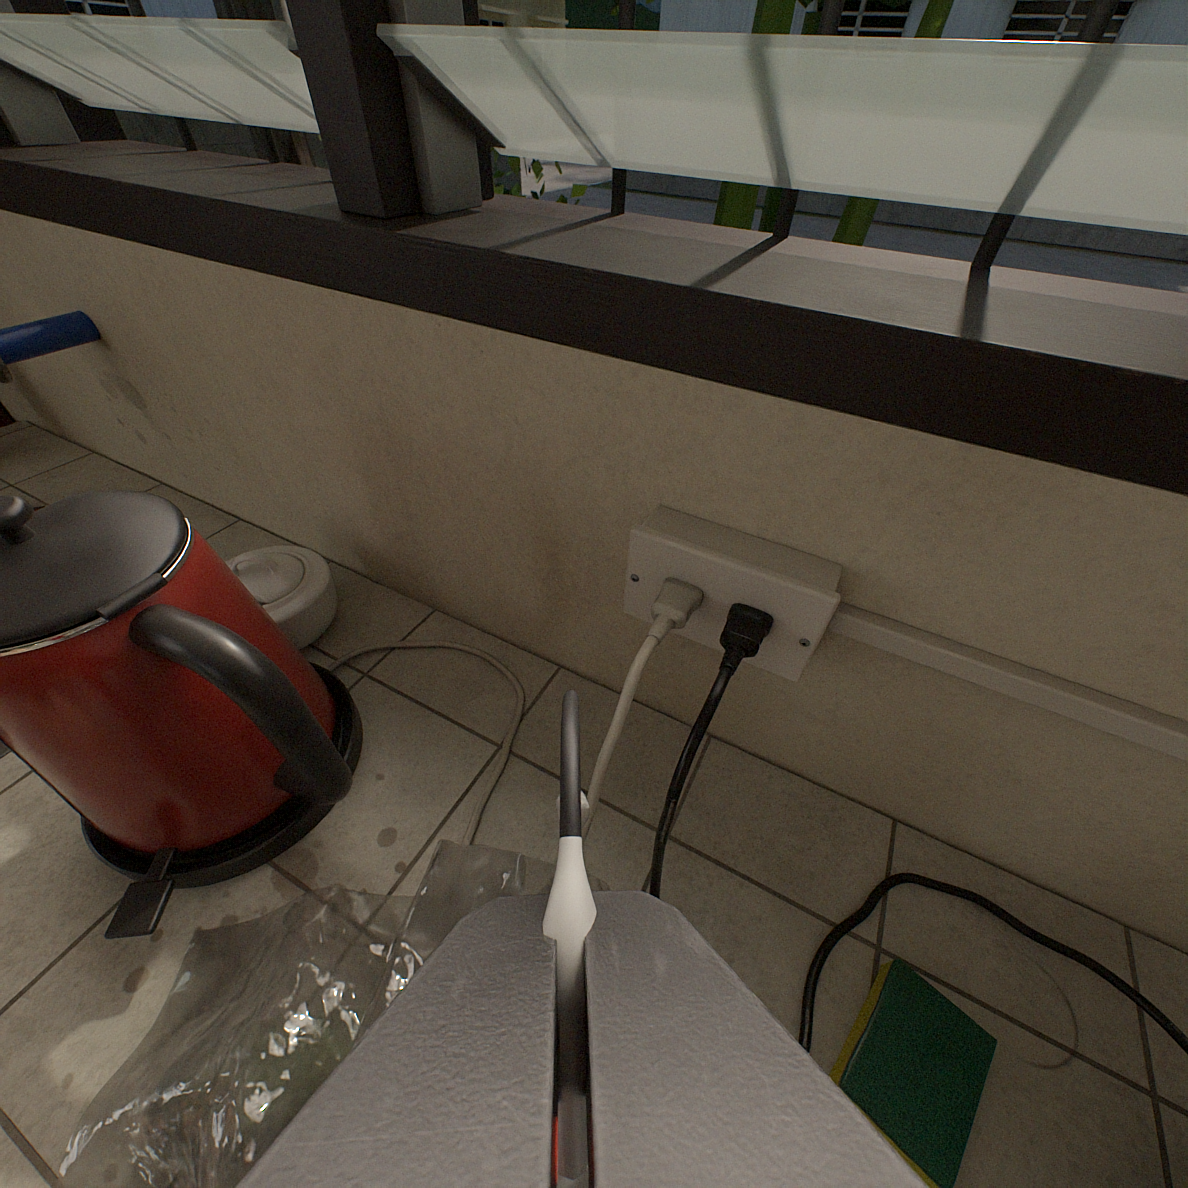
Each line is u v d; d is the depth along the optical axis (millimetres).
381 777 412
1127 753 284
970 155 229
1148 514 215
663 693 452
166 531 274
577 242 297
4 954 322
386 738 436
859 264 287
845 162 260
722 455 288
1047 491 226
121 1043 296
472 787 409
